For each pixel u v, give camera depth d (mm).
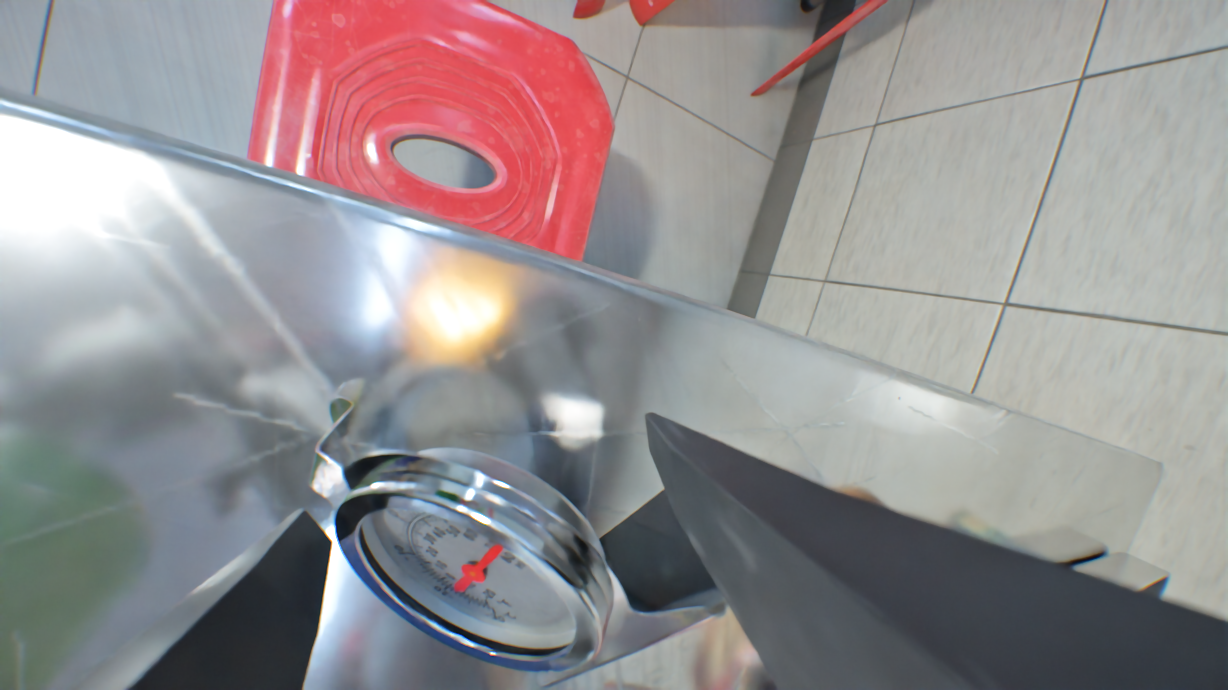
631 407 112
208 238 70
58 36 502
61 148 60
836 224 802
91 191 62
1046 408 472
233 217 71
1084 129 486
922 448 174
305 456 84
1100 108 475
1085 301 459
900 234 682
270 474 82
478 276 90
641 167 872
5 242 59
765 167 989
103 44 522
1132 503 342
